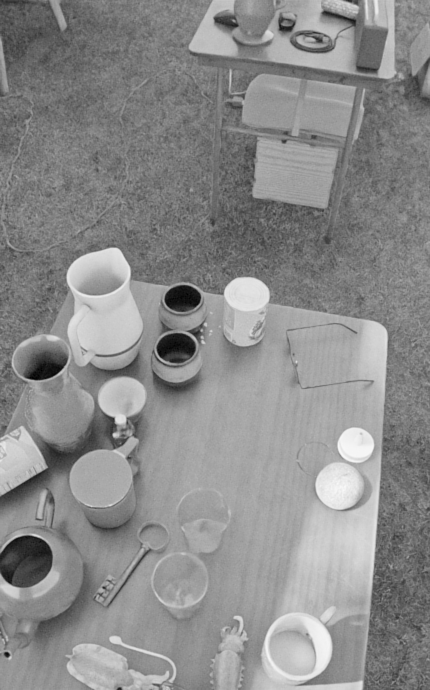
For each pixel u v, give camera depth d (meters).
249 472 0.973
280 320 1.161
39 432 0.900
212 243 2.305
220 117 2.029
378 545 1.636
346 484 0.927
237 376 1.082
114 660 0.786
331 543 0.907
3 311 2.074
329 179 2.345
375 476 0.976
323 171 2.321
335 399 1.061
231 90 2.954
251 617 0.838
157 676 0.782
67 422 0.889
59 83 2.951
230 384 1.072
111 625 0.824
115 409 1.018
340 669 0.798
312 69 1.741
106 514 0.855
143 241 2.311
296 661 0.798
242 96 2.914
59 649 0.800
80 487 0.840
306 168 2.325
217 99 1.978
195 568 0.878
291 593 0.861
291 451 0.998
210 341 1.126
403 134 2.791
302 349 1.122
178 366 1.010
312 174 2.342
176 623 0.830
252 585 0.866
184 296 1.150
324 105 2.241
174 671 0.788
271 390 1.067
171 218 2.384
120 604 0.842
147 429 1.013
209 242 2.320
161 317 1.102
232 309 1.053
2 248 2.249
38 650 0.797
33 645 0.801
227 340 1.129
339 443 1.001
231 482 0.962
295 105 2.250
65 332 1.126
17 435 0.915
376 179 2.584
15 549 0.856
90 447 0.989
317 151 2.255
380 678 1.430
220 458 0.986
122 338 1.006
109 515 0.861
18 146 2.641
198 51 1.765
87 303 0.935
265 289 1.072
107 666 0.774
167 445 0.997
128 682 0.765
